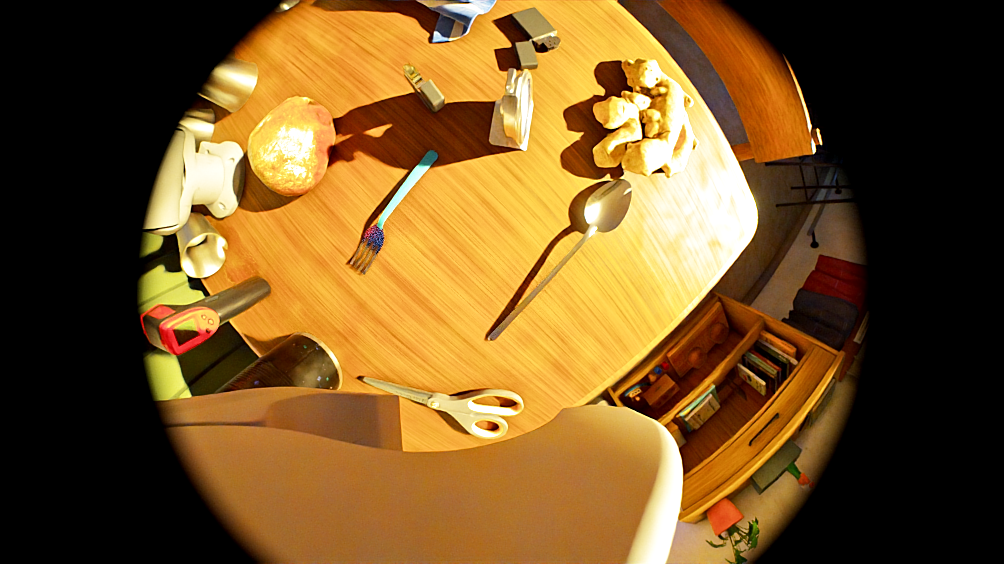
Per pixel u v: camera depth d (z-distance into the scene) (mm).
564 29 148
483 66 163
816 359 390
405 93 168
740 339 935
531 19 137
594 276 231
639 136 168
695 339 1010
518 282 231
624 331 253
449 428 292
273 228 199
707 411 765
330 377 235
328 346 248
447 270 225
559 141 190
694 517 469
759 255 975
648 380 1107
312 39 128
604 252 224
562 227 215
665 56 152
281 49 123
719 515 402
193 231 142
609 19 140
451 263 223
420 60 157
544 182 202
